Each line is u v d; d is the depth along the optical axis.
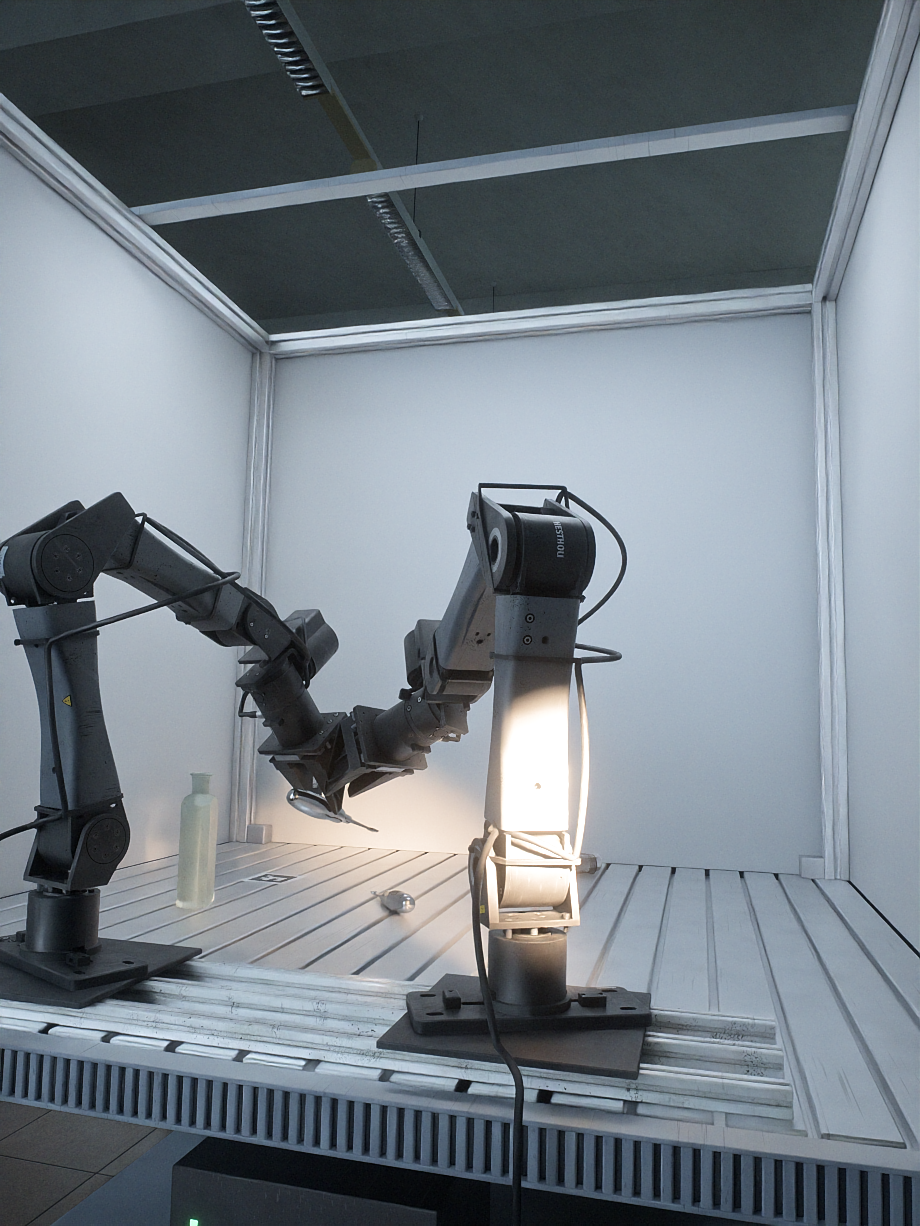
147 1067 0.677
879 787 1.292
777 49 3.805
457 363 1.886
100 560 0.857
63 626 0.828
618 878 1.531
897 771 1.174
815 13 3.602
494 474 1.838
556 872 0.730
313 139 4.492
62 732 0.841
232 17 3.353
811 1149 0.565
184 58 3.571
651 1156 0.579
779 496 1.687
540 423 1.825
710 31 3.717
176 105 4.253
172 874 1.469
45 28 3.489
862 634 1.423
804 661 1.644
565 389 1.819
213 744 1.806
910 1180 0.542
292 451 1.965
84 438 1.429
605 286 5.938
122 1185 1.438
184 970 0.876
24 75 3.679
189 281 1.655
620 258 5.589
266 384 1.955
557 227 5.254
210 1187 0.944
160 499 1.633
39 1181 1.876
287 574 1.936
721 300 1.725
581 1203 1.420
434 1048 0.650
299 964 0.956
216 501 1.824
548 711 0.746
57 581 0.819
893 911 1.199
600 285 5.944
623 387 1.788
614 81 4.030
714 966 1.028
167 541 1.654
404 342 1.907
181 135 4.478
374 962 0.996
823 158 4.538
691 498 1.729
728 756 1.660
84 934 0.832
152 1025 0.730
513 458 1.832
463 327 1.849
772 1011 0.831
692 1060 0.683
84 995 0.748
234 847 1.785
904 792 1.134
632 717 1.713
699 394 1.747
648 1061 0.690
